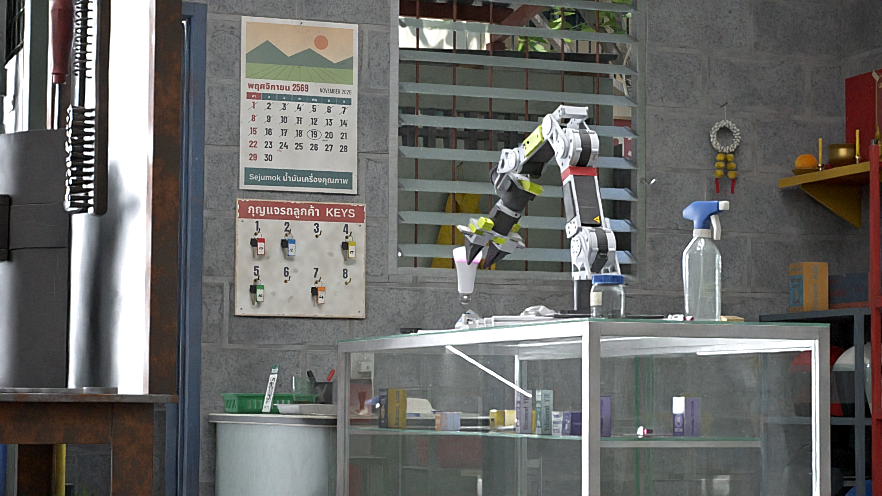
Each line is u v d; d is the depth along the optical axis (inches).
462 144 398.36
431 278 258.58
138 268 84.59
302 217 252.83
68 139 91.70
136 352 84.41
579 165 172.55
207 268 248.75
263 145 251.96
